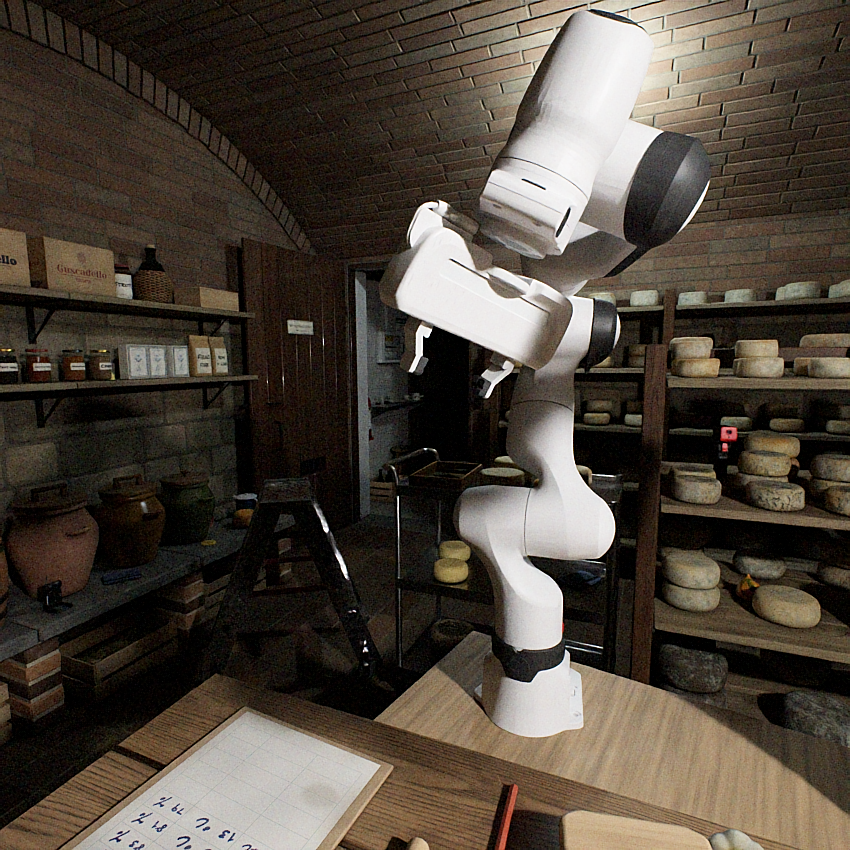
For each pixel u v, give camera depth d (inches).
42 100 88.67
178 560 97.81
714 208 118.65
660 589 66.96
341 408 162.29
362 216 144.85
